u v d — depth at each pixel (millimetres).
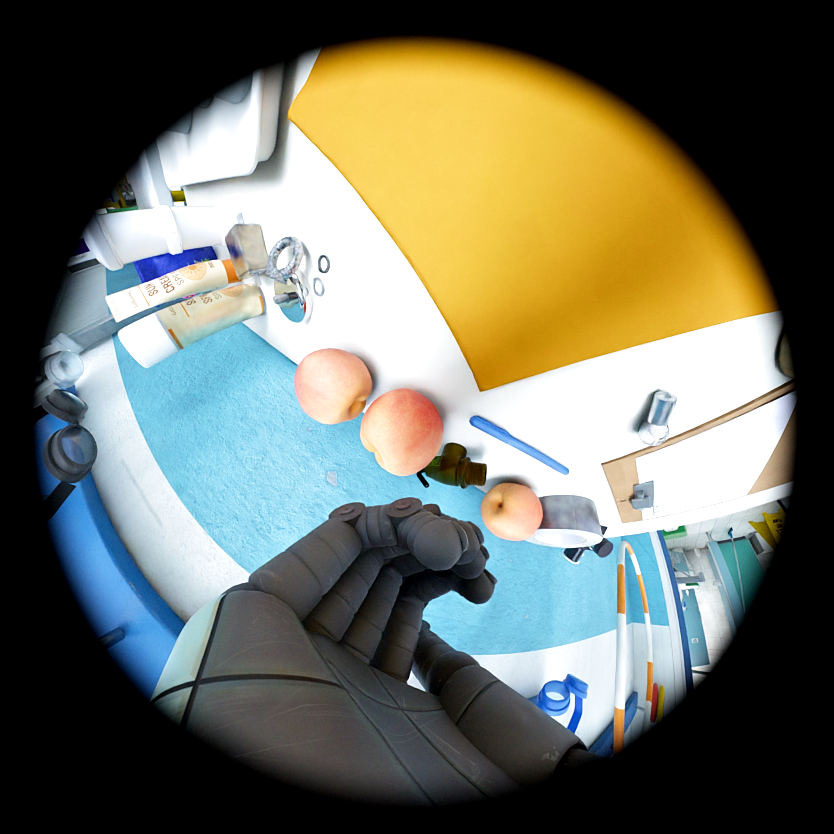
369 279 97
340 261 92
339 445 198
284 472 151
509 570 192
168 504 67
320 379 108
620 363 61
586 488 140
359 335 138
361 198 52
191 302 73
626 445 86
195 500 86
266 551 103
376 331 129
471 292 75
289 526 126
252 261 89
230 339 187
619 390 70
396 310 109
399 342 128
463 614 136
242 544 95
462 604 144
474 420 143
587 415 94
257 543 103
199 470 100
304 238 82
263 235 82
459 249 61
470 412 149
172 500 71
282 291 114
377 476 199
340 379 114
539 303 63
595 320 52
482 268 63
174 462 86
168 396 102
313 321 146
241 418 151
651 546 325
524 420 127
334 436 200
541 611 162
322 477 168
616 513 139
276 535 116
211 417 129
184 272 62
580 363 76
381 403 123
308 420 194
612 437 91
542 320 68
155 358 59
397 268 86
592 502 145
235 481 118
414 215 53
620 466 98
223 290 99
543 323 68
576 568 246
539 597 178
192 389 125
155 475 67
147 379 85
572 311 56
